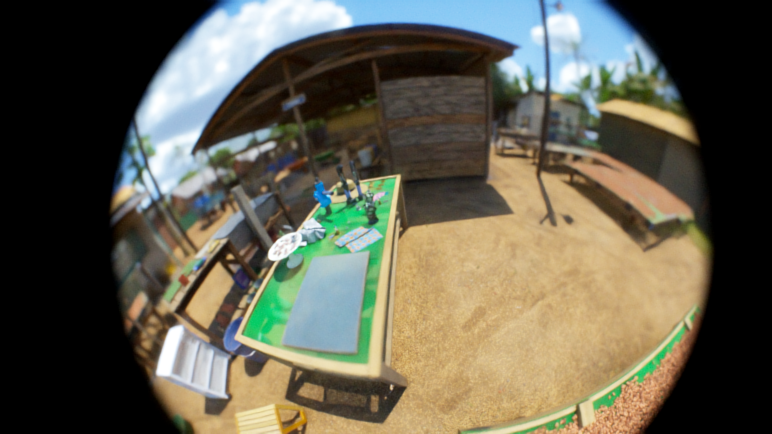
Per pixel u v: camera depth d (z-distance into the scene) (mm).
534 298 1203
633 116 2367
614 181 2032
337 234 1081
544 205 2294
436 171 3272
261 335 531
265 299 695
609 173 2414
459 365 932
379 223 1125
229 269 1377
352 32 1440
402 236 2081
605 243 1446
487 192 2765
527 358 853
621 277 1024
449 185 3112
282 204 1966
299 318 596
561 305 1077
